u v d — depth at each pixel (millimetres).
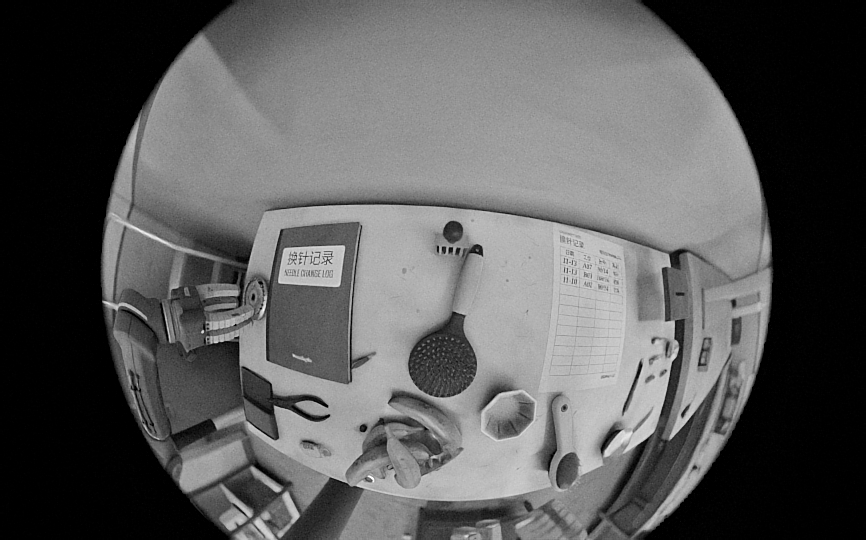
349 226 299
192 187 185
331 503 251
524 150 196
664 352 234
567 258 296
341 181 287
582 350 258
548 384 248
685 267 243
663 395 200
